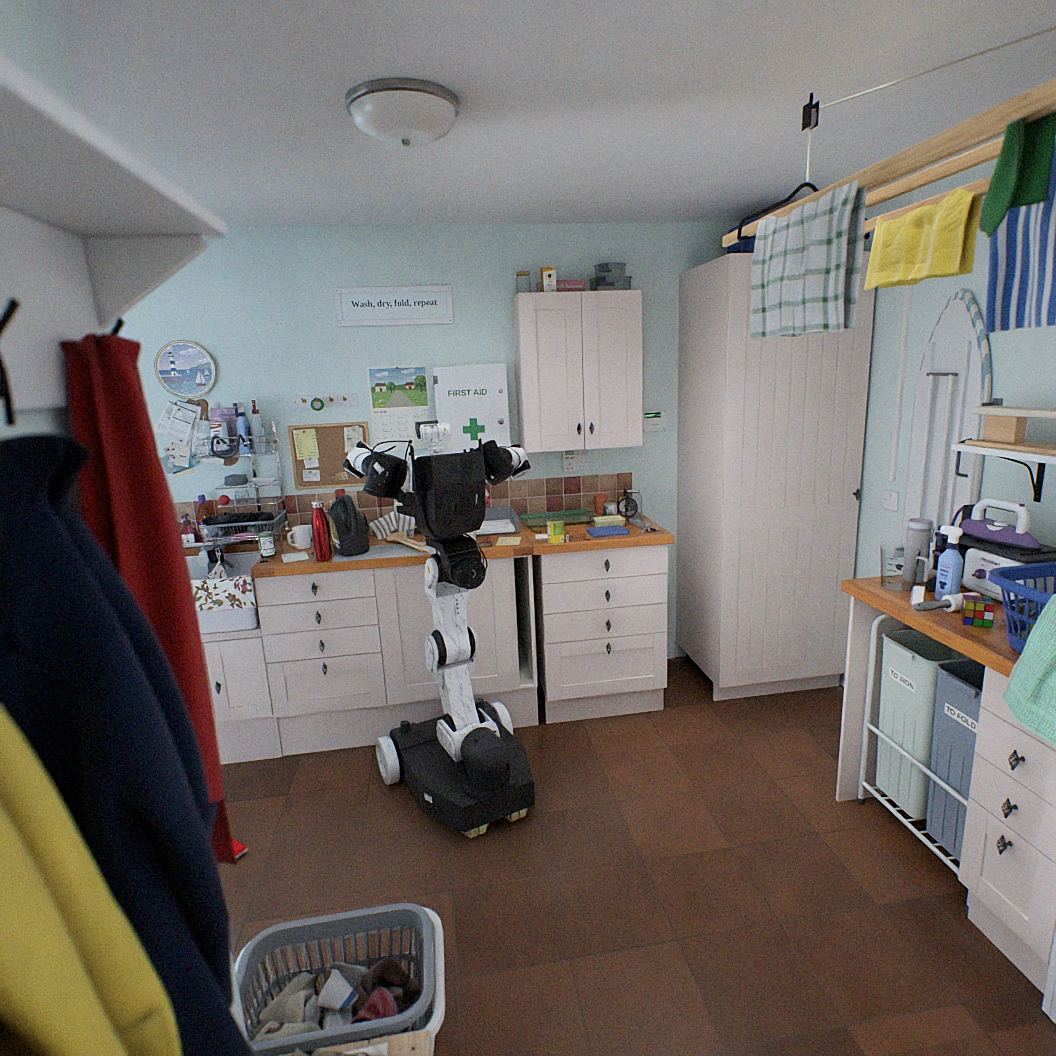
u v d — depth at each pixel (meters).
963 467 2.500
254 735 2.968
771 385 2.969
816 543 3.186
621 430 3.270
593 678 3.136
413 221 3.072
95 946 0.568
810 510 3.137
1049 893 1.651
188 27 1.330
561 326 3.110
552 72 1.599
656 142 2.130
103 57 1.436
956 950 1.893
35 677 0.651
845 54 1.570
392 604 2.888
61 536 0.648
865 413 3.068
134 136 1.893
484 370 3.188
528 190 2.630
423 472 2.326
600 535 3.021
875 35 1.483
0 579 0.627
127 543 0.848
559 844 2.384
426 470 2.294
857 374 3.018
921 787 2.255
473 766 2.404
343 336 3.194
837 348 2.979
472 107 1.789
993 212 1.169
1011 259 1.277
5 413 0.654
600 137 2.062
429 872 2.276
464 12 1.318
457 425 3.227
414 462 2.298
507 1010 1.771
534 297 3.054
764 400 2.980
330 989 1.629
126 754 0.659
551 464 3.500
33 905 0.494
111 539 0.855
